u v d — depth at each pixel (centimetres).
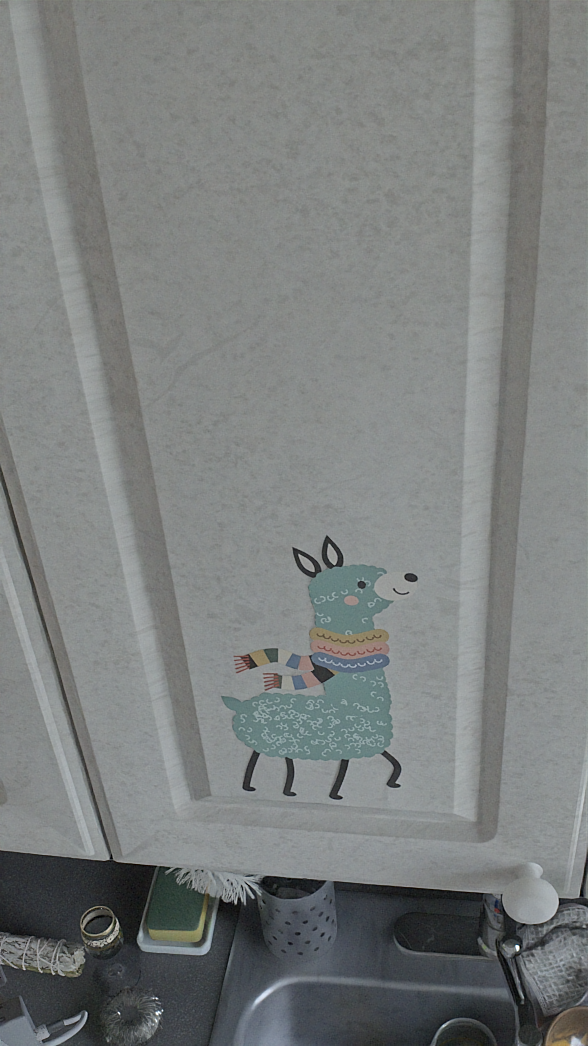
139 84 37.1
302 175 38.2
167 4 35.2
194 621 52.7
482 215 38.2
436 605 49.5
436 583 48.7
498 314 40.8
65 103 38.5
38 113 38.6
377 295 40.5
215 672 54.7
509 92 35.8
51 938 109.9
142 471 47.9
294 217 39.2
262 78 36.3
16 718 59.5
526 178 37.5
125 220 40.3
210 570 50.5
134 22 35.7
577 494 44.5
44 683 57.8
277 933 102.6
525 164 37.2
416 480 45.4
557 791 56.0
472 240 38.7
